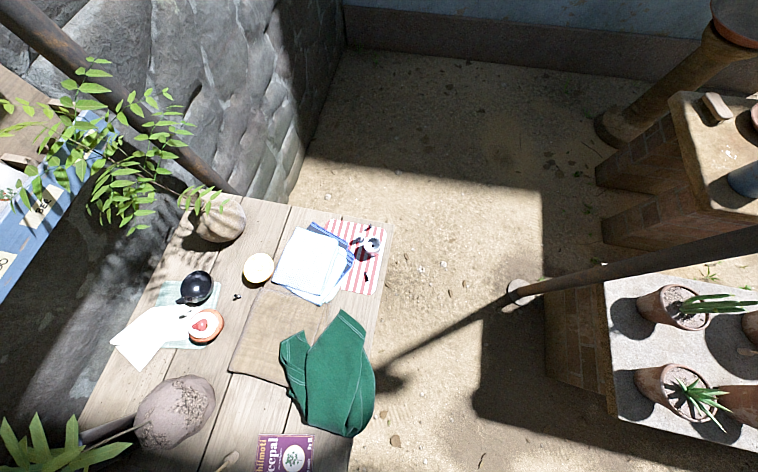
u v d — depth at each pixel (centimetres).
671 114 118.1
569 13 166.0
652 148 128.7
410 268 147.3
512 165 169.8
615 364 85.2
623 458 113.9
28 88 43.4
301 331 63.2
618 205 157.5
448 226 155.9
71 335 60.9
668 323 81.4
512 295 139.2
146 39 64.5
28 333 53.2
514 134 179.1
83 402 65.9
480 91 194.0
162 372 63.3
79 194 58.3
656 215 120.4
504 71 200.0
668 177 142.7
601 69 190.9
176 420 49.8
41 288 54.2
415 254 150.2
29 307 52.7
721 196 97.2
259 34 107.2
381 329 136.0
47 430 60.0
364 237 74.2
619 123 166.7
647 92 152.0
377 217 159.1
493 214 157.8
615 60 183.6
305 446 56.8
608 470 112.6
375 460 116.3
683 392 72.3
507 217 156.7
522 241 150.9
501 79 198.1
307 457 56.1
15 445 28.7
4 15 37.1
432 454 116.4
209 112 88.1
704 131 108.0
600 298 95.0
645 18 160.4
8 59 44.7
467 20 180.0
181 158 69.4
